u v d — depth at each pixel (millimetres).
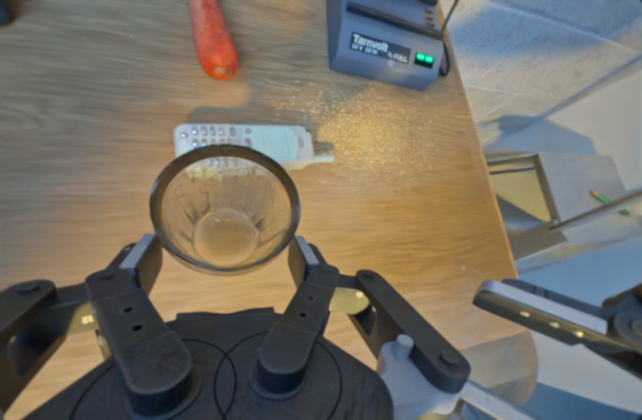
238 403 61
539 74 749
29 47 248
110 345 65
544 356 1055
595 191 685
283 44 342
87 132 246
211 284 248
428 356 80
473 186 390
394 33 340
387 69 355
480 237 367
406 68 358
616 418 1585
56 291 90
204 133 254
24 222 216
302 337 72
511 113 949
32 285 85
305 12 368
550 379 1041
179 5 308
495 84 770
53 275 213
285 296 267
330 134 330
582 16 571
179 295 238
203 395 62
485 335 333
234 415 58
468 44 607
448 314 323
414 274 321
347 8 319
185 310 236
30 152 228
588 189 689
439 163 379
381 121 363
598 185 708
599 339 99
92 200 234
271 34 340
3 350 71
